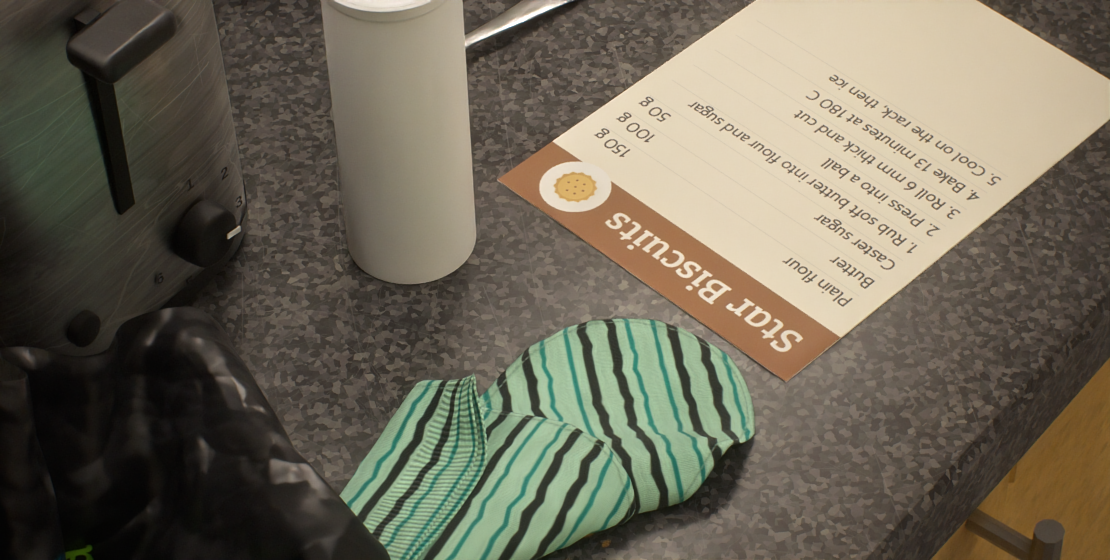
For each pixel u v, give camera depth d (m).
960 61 1.096
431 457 0.950
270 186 1.058
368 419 0.974
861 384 0.980
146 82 0.930
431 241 1.005
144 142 0.943
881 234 1.030
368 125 0.964
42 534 0.867
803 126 1.072
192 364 0.915
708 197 1.046
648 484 0.934
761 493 0.946
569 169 1.059
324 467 0.960
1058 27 1.111
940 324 0.999
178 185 0.970
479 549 0.912
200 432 0.903
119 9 0.883
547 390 0.978
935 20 1.114
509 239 1.034
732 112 1.079
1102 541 1.249
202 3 0.946
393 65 0.941
